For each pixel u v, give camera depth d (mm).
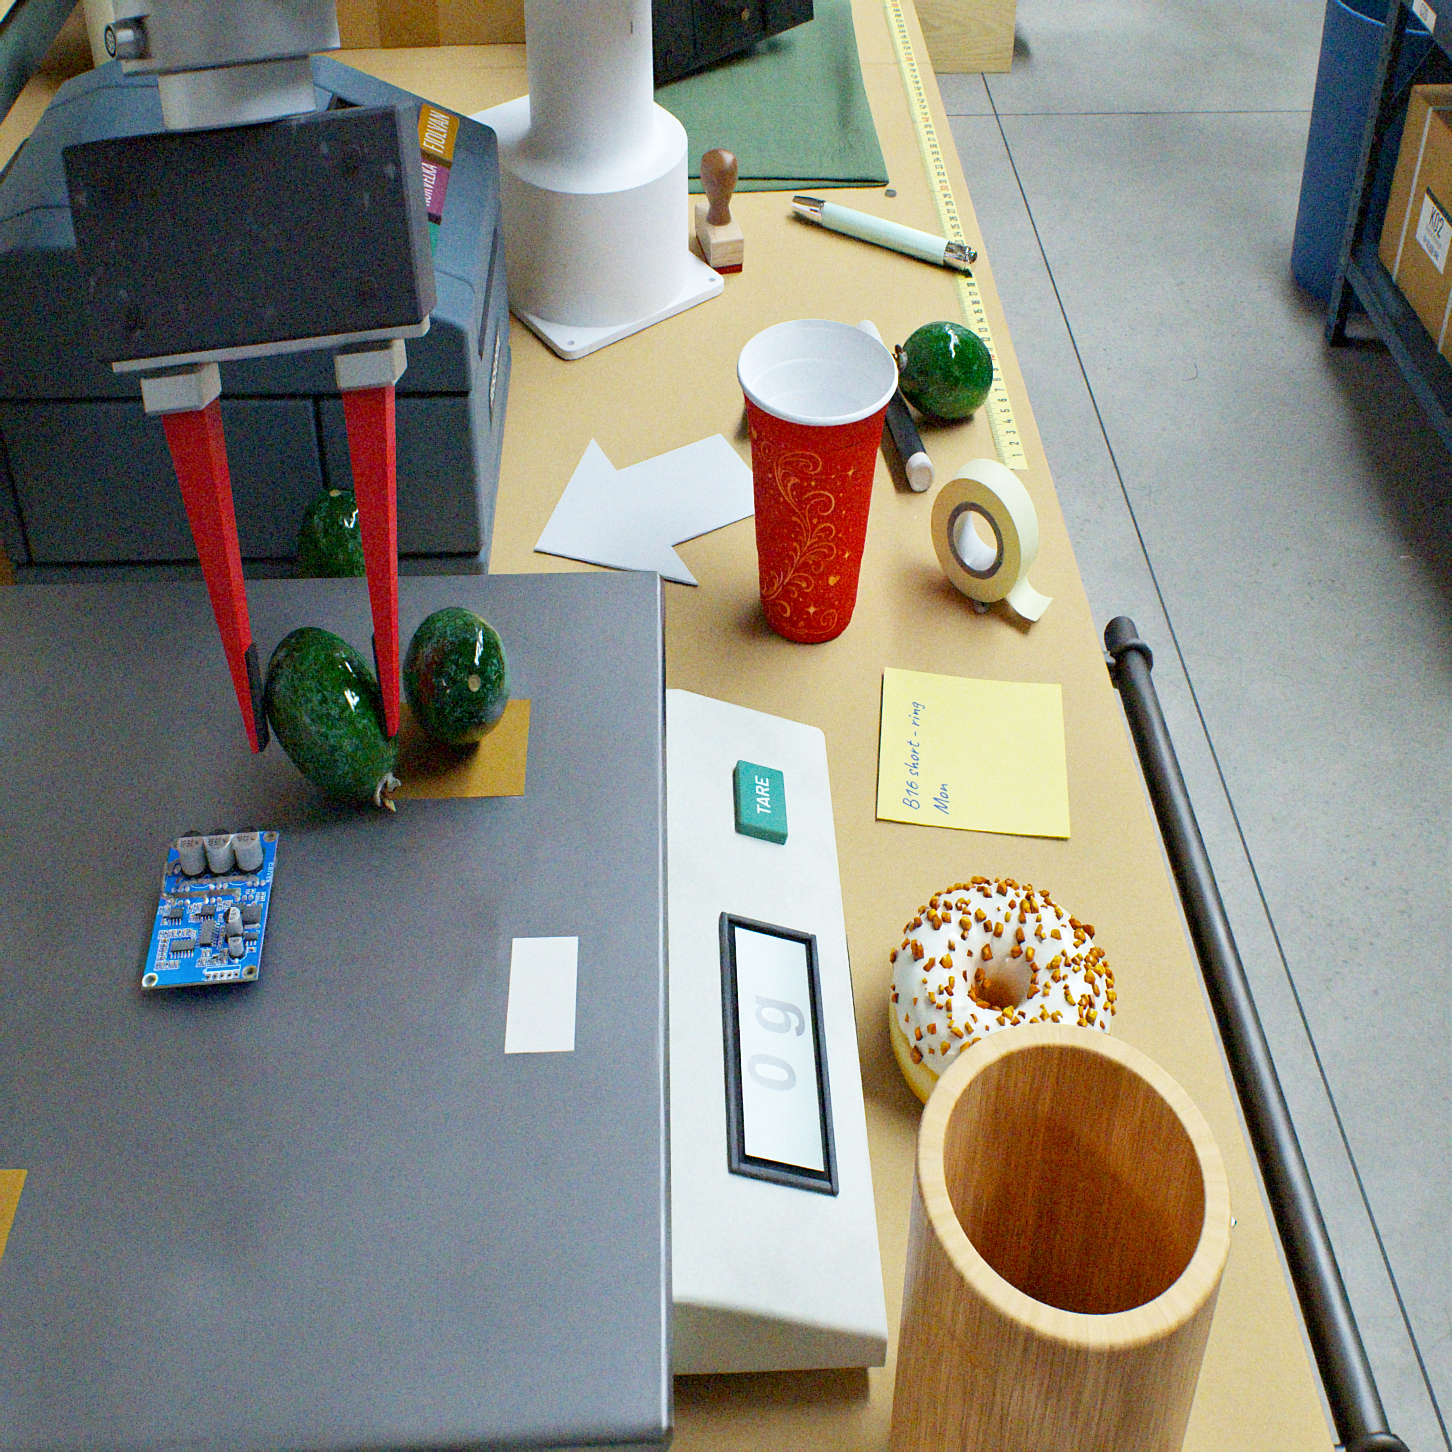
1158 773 842
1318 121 2965
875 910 709
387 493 612
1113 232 3240
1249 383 2862
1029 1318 424
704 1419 553
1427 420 2786
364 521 615
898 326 1046
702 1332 541
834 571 805
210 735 684
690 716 726
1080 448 2720
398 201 576
